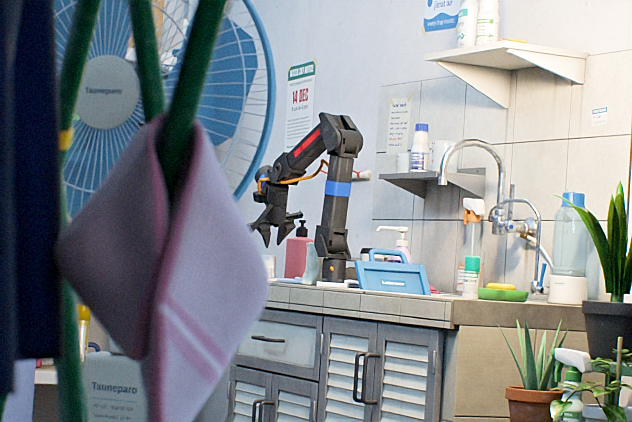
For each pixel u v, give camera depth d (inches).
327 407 160.18
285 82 217.85
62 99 49.88
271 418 171.12
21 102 43.31
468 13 161.23
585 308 138.41
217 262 40.19
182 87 39.92
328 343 160.69
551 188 159.40
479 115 172.45
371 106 195.23
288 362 169.13
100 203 41.71
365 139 195.95
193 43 39.40
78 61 49.33
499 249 166.91
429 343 143.16
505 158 167.24
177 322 38.93
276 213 175.24
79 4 48.54
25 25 43.42
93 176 85.45
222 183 40.75
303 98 212.32
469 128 174.06
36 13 43.56
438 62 163.78
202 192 39.91
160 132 41.30
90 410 88.29
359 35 199.51
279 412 170.05
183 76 39.81
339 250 166.39
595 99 154.01
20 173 43.15
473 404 141.00
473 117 173.50
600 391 124.03
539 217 148.58
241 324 41.59
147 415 39.99
